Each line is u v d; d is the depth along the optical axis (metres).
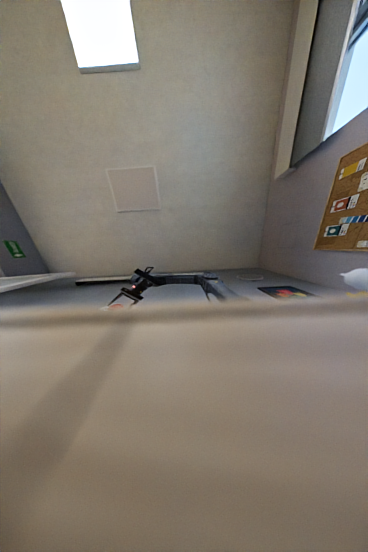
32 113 1.396
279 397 0.050
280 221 1.524
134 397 0.053
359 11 0.775
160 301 0.973
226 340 0.082
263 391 0.052
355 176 0.835
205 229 1.864
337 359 0.064
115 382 0.059
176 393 0.054
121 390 0.056
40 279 1.151
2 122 1.423
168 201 1.724
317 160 1.062
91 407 0.050
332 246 1.002
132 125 1.434
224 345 0.078
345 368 0.060
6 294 1.384
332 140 0.948
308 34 0.964
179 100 1.359
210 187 1.663
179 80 1.304
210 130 1.451
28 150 1.516
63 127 1.439
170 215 1.791
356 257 0.876
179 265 2.079
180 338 0.086
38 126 1.436
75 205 1.741
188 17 1.158
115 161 1.558
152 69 1.276
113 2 1.106
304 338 0.079
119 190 1.644
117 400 0.052
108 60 1.230
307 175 1.155
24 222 1.824
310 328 0.088
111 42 1.189
